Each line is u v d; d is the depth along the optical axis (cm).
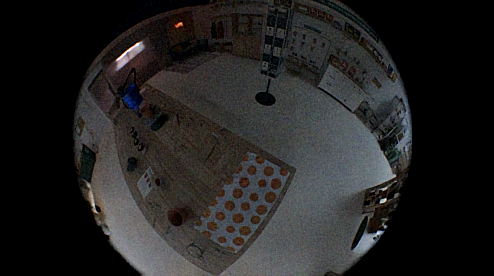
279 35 78.2
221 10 176.9
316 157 138.7
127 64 253.3
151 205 42.3
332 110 193.2
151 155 59.3
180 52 284.6
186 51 284.3
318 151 143.5
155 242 63.5
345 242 49.4
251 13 167.2
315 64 213.9
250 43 247.9
